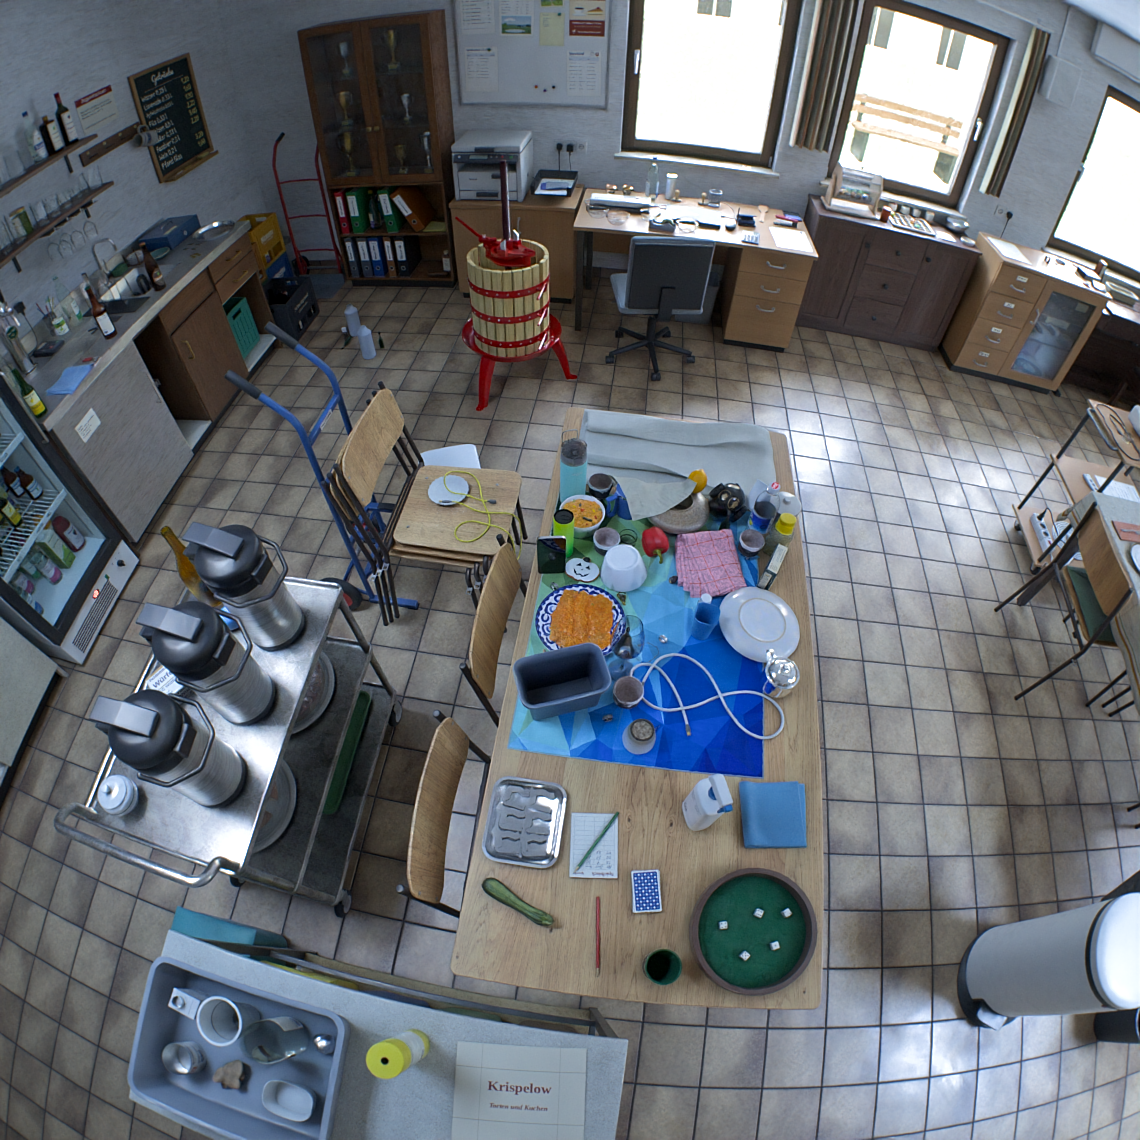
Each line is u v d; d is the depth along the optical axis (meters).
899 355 3.746
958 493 2.969
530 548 2.697
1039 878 1.792
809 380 3.501
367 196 3.691
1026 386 3.614
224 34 2.782
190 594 1.530
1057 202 2.944
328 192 3.504
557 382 3.409
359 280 4.097
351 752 1.921
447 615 2.487
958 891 1.801
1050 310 3.109
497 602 1.684
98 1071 1.329
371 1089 0.867
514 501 2.150
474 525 2.084
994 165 2.829
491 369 3.127
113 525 2.438
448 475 2.191
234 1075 0.827
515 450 3.067
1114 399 3.372
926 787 2.044
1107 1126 1.116
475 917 1.179
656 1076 1.504
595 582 1.693
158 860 1.831
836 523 2.815
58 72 1.757
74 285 2.416
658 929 1.167
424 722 2.209
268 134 3.428
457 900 1.834
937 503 2.921
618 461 1.921
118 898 1.727
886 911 1.785
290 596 1.409
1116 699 2.128
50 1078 1.258
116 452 2.343
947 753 2.121
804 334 3.821
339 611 2.489
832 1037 1.545
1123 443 2.011
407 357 3.566
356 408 3.276
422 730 2.190
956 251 3.142
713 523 1.827
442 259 3.994
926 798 2.019
